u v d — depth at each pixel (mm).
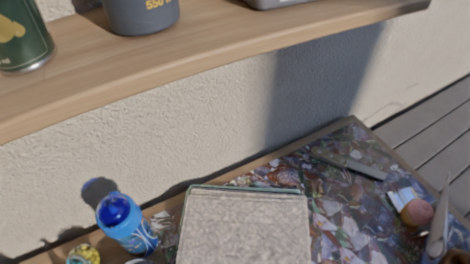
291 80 600
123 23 237
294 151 714
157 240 554
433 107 1074
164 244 555
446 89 1161
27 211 473
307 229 542
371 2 311
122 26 240
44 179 447
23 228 496
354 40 613
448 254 462
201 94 501
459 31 883
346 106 812
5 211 445
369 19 302
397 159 693
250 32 253
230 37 247
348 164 672
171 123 513
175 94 472
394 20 636
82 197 525
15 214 462
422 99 1149
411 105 1121
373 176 646
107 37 255
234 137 639
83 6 306
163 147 546
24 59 210
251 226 549
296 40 270
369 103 882
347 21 286
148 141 515
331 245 547
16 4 185
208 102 524
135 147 508
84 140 439
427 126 1003
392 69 805
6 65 208
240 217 562
